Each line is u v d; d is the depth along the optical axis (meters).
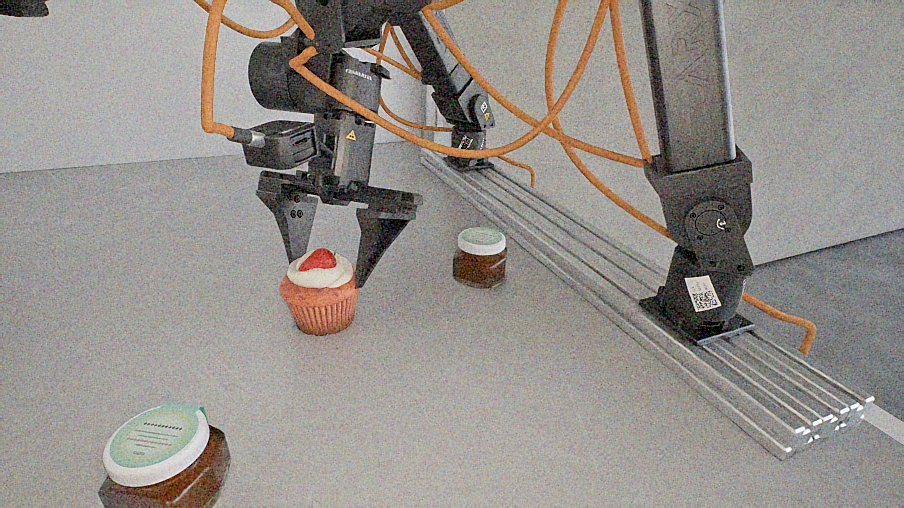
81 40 0.811
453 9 1.118
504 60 1.223
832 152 1.972
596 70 1.346
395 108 1.069
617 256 0.551
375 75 0.429
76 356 0.420
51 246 0.603
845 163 2.044
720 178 0.354
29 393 0.379
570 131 1.401
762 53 1.574
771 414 0.338
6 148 0.835
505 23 1.183
